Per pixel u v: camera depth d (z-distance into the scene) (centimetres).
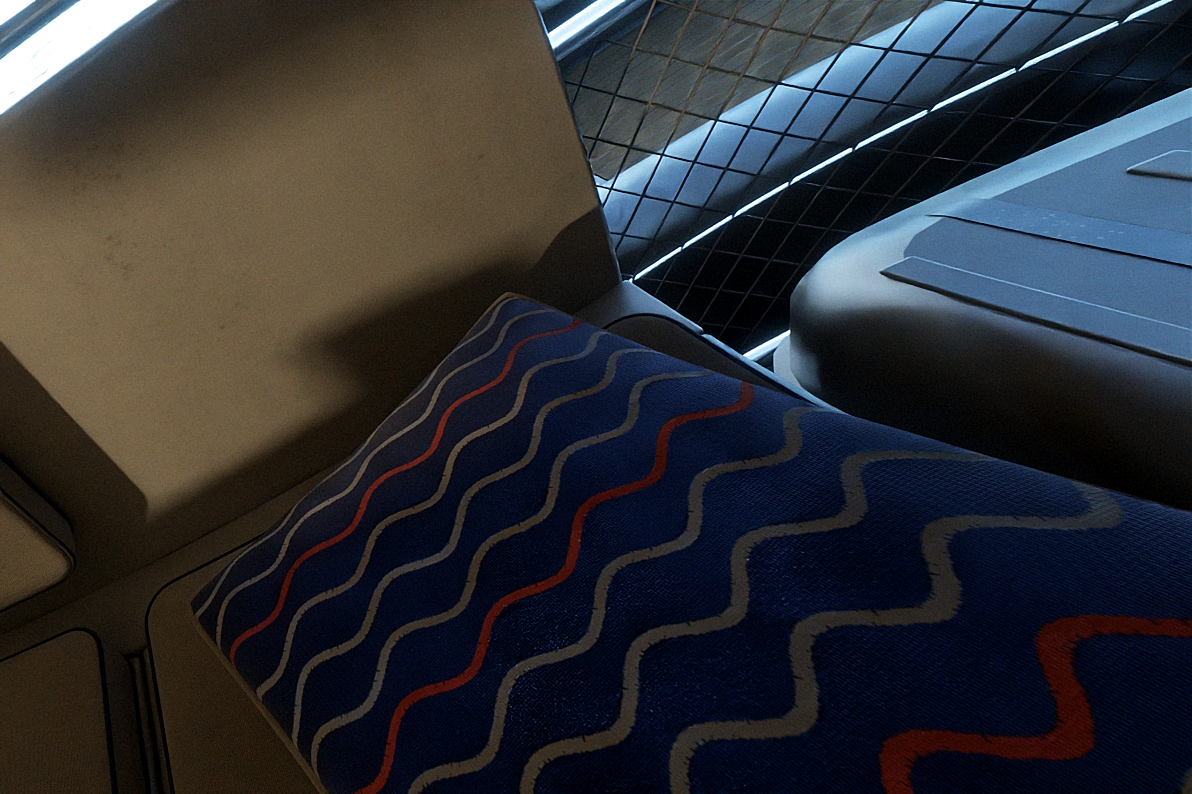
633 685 24.7
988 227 46.6
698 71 213.8
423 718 29.4
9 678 61.3
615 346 38.5
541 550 31.0
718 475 28.4
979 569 22.7
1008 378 41.5
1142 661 20.6
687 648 24.5
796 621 23.6
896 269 47.5
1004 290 43.2
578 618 27.6
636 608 26.4
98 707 53.6
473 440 38.2
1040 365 40.6
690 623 25.0
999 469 25.4
